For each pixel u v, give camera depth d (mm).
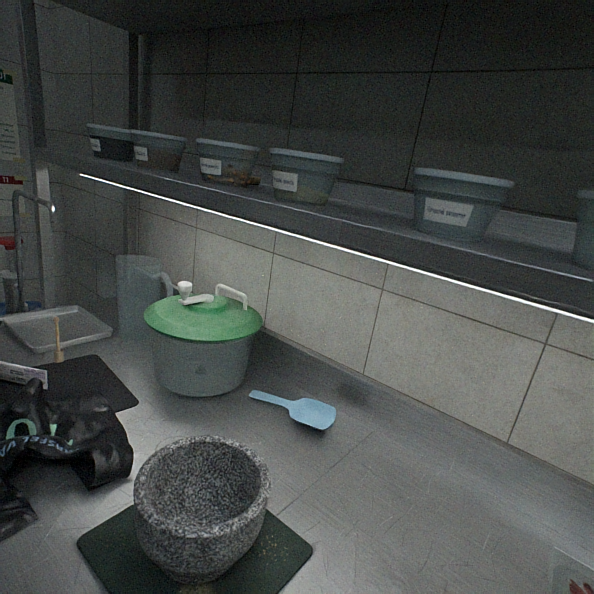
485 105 641
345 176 820
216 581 503
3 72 1391
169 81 1108
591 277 358
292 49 845
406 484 718
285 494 656
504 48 613
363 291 841
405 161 737
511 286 388
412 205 712
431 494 704
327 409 848
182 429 770
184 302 843
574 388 633
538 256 440
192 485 581
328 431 831
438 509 673
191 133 1089
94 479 624
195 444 570
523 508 693
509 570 587
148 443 721
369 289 831
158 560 454
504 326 681
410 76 705
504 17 607
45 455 607
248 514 463
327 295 900
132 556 518
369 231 472
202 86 1031
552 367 646
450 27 654
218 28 963
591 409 624
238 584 503
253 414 848
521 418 689
